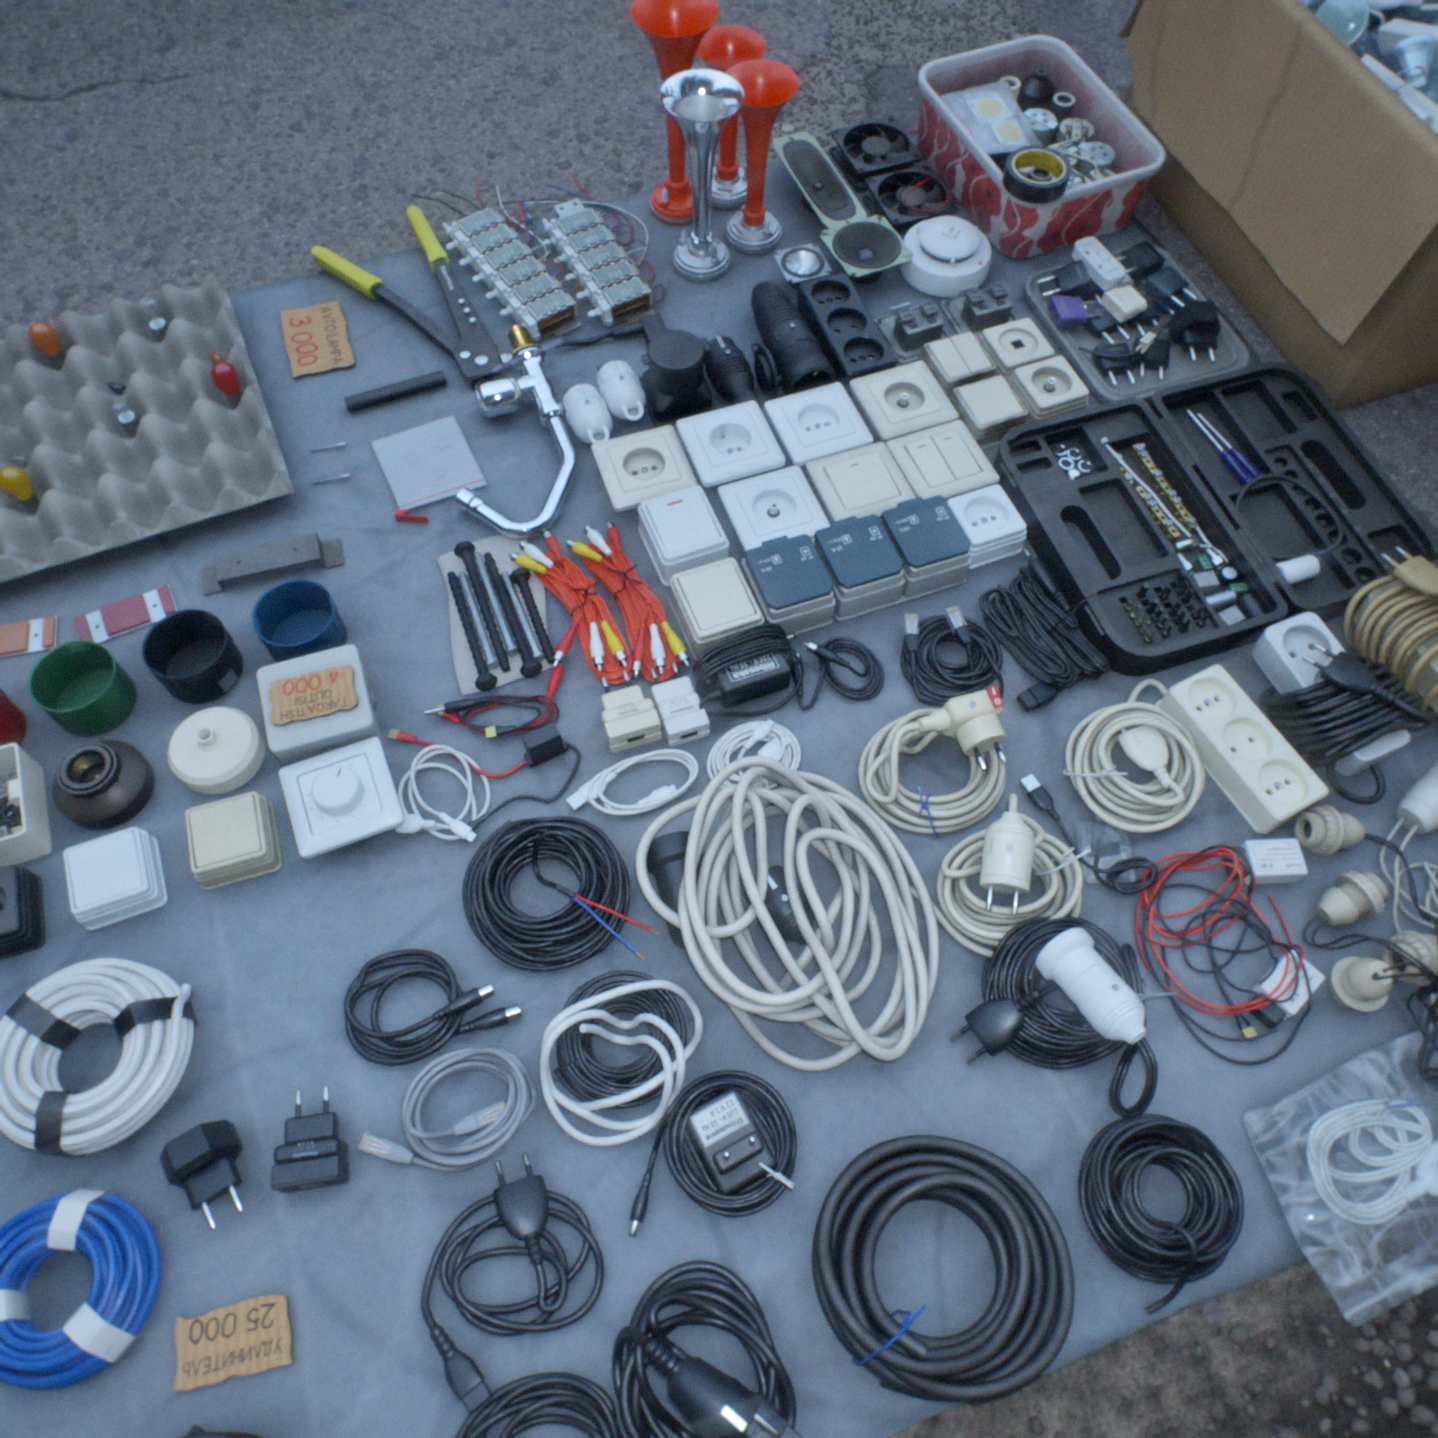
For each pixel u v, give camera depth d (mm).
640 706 946
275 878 900
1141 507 1061
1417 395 1171
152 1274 754
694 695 959
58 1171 795
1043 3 1497
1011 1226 743
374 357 1170
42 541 1042
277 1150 777
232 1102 819
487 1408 731
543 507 1060
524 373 1128
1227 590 1025
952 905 876
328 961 869
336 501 1081
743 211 1236
